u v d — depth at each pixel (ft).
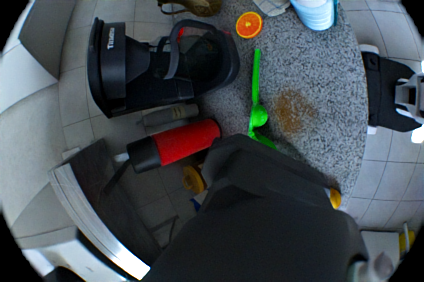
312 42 0.513
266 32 0.707
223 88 1.201
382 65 0.732
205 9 0.804
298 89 0.704
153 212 1.490
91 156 0.559
